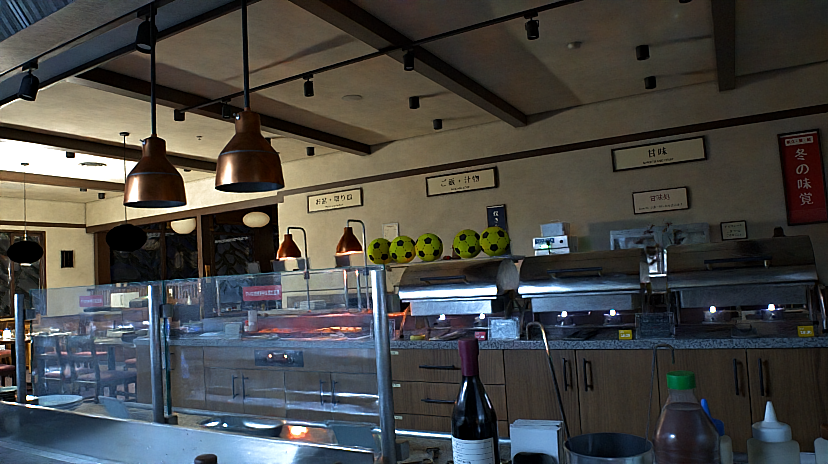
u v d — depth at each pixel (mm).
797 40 4580
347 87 5162
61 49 2418
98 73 4264
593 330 3055
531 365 2809
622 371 2601
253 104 5464
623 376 2598
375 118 6245
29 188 8806
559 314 3302
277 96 5278
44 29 1627
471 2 3656
